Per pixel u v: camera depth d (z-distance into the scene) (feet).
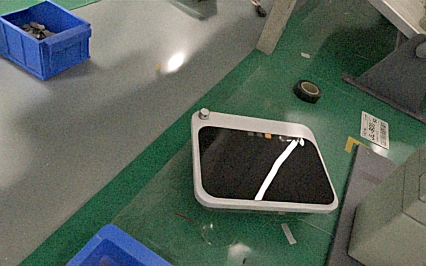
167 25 2.531
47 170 1.390
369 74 2.644
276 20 2.472
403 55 2.451
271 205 1.358
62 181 1.375
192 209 1.457
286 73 2.537
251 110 2.082
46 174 1.376
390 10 2.398
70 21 1.852
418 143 2.382
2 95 1.599
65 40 1.659
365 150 2.066
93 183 1.410
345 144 2.118
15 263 1.116
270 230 1.497
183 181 1.548
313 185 1.484
